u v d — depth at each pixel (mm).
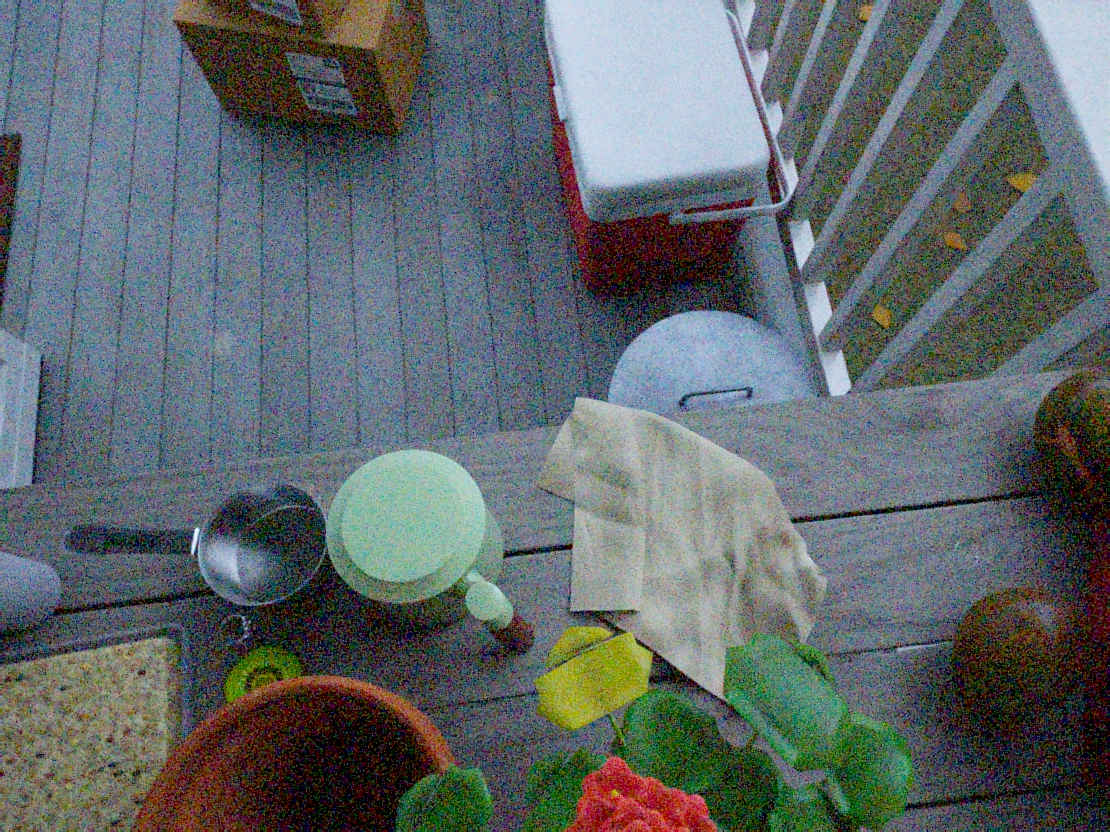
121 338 1549
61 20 1822
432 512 467
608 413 600
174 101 1748
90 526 524
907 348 1050
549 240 1652
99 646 546
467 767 525
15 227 1629
